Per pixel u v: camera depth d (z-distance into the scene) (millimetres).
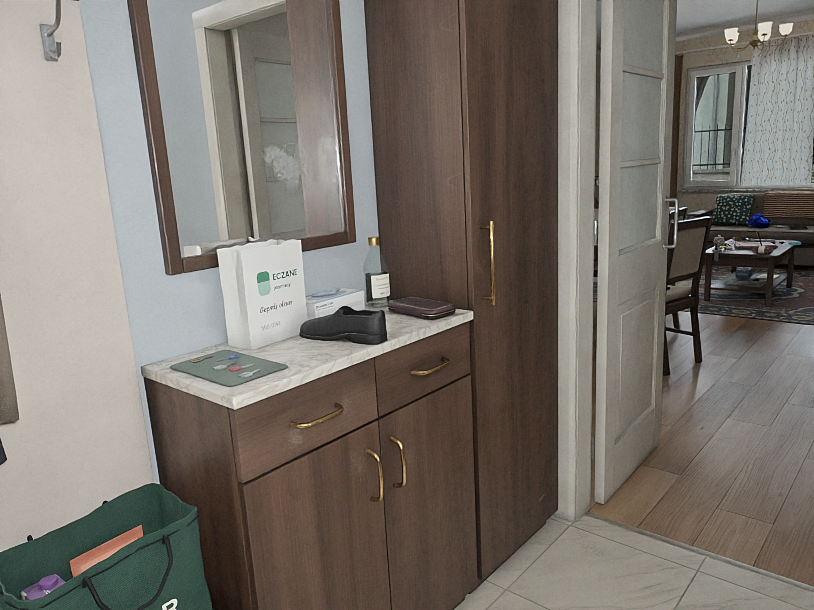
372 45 1811
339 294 1737
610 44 2095
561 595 1985
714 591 1965
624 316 2444
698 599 1934
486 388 1862
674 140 8216
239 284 1470
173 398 1338
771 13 7022
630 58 2266
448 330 1686
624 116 2277
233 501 1258
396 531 1606
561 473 2358
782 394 3474
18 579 1161
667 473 2696
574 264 2155
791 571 2037
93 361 1306
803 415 3193
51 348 1241
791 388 3551
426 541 1712
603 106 2152
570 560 2154
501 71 1748
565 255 2166
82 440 1306
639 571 2078
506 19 1740
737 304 5481
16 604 1014
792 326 4746
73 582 1051
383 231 1931
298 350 1456
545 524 2373
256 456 1241
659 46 2476
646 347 2681
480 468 1884
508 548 2070
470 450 1831
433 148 1744
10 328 1183
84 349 1290
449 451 1750
